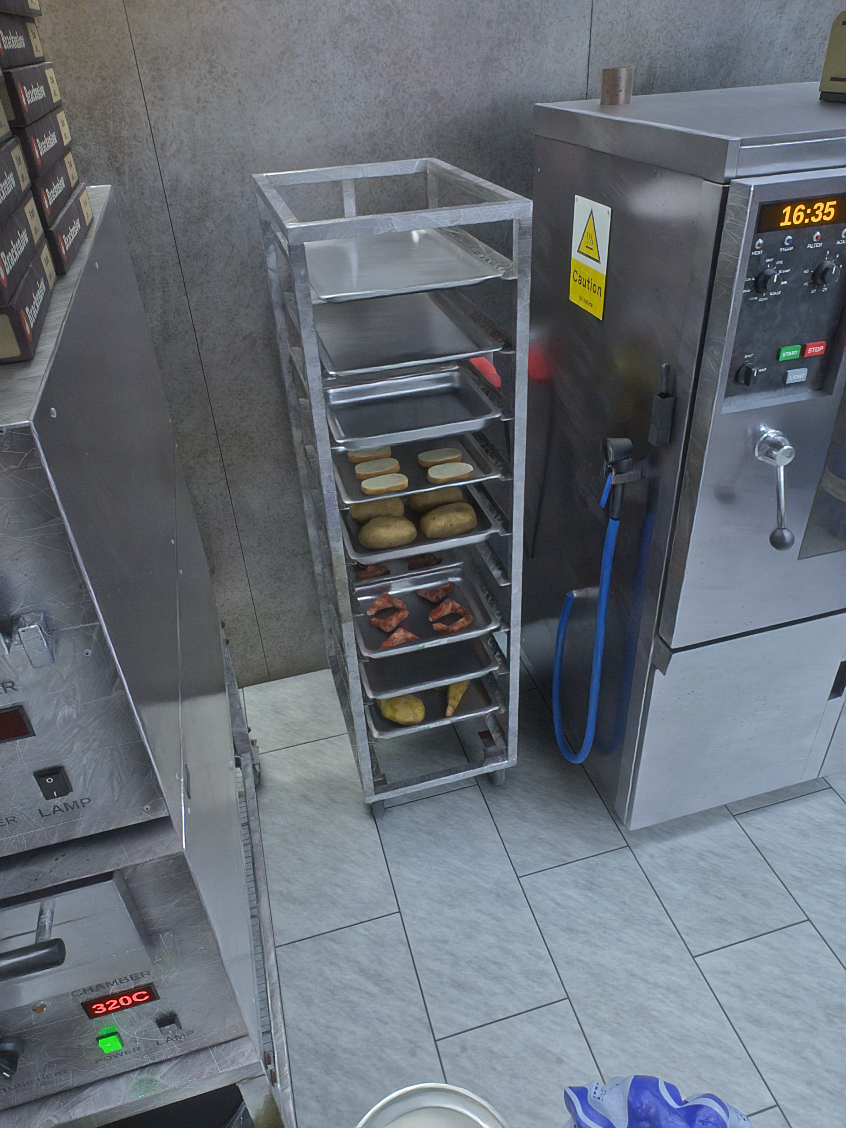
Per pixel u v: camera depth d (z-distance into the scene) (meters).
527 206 1.277
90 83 1.580
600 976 1.716
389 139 1.783
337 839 2.038
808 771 1.935
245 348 1.948
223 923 0.931
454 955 1.770
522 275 1.337
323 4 1.614
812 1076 1.537
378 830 2.057
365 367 1.374
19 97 0.740
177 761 0.829
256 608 2.377
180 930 0.896
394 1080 1.566
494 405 1.533
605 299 1.477
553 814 2.070
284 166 1.754
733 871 1.909
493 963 1.751
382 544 1.631
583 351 1.610
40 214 0.794
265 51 1.630
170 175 1.704
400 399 1.676
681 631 1.470
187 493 1.628
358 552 1.664
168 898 0.860
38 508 0.584
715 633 1.500
